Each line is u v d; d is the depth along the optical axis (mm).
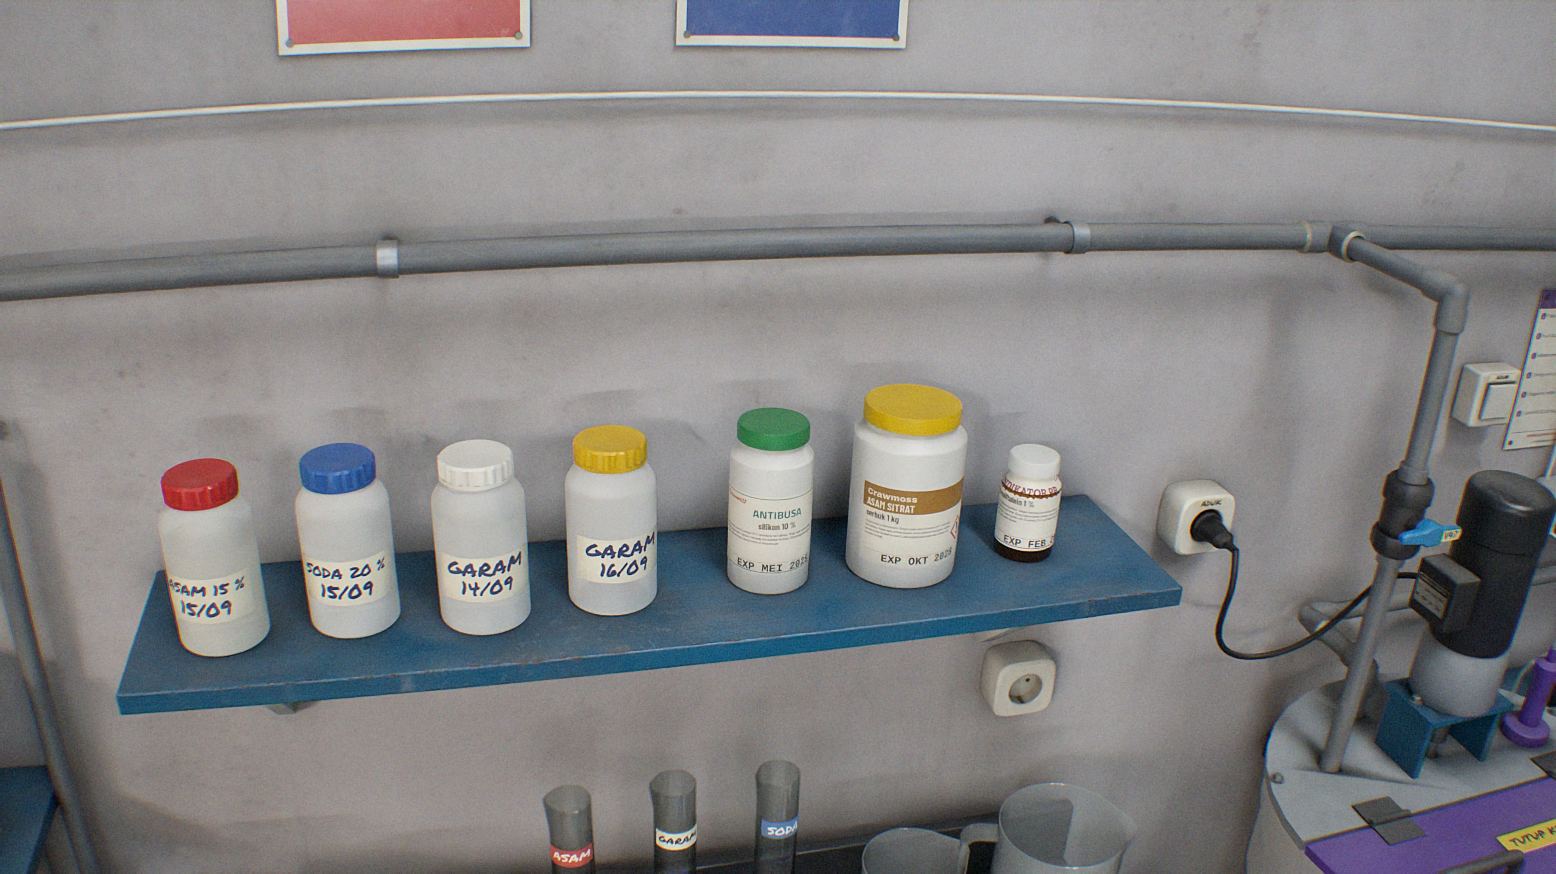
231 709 1157
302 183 984
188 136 943
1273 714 1545
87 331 980
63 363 984
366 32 946
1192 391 1302
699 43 1021
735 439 1184
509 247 993
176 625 1000
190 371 1019
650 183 1064
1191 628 1441
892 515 1093
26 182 918
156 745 1150
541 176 1036
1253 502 1388
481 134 1009
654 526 1053
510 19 973
